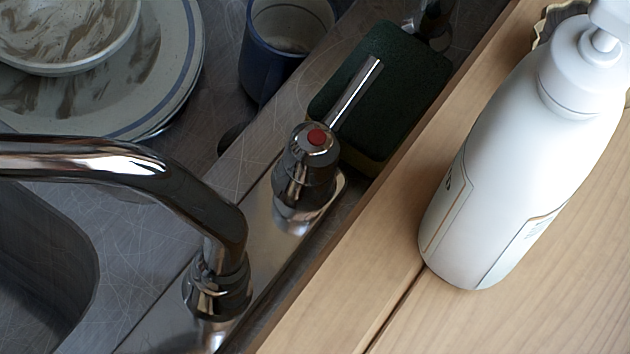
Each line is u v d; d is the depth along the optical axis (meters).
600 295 0.502
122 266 0.688
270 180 0.718
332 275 0.482
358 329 0.473
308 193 0.697
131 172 0.507
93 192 0.707
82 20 0.947
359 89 0.686
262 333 0.468
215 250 0.596
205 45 0.989
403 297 0.489
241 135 0.747
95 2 0.944
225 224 0.569
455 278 0.476
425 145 0.521
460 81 0.542
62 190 0.704
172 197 0.529
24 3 0.936
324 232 0.724
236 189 0.727
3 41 0.908
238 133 0.949
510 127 0.393
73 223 0.696
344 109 0.683
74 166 0.498
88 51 0.930
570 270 0.505
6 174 0.494
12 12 0.929
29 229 0.747
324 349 0.466
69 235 0.712
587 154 0.396
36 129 0.890
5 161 0.491
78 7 0.949
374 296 0.481
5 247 0.804
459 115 0.532
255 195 0.711
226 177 0.730
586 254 0.511
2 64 0.924
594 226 0.518
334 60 0.788
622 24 0.344
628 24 0.343
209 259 0.611
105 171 0.503
